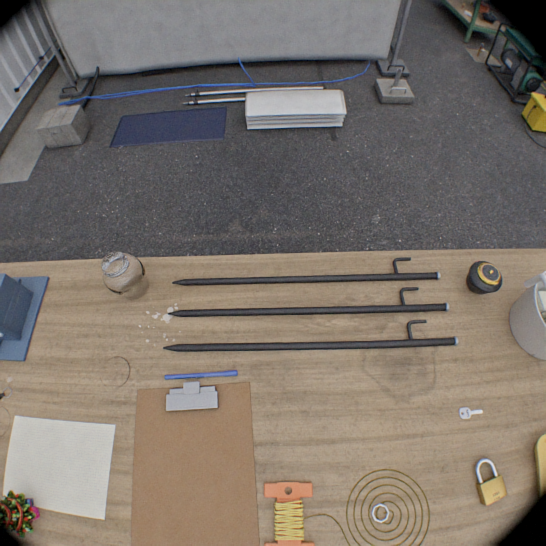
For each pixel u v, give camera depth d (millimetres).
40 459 544
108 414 584
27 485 521
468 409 550
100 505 507
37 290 710
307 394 585
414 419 552
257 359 621
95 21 2243
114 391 604
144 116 2436
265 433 557
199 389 586
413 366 597
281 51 2538
